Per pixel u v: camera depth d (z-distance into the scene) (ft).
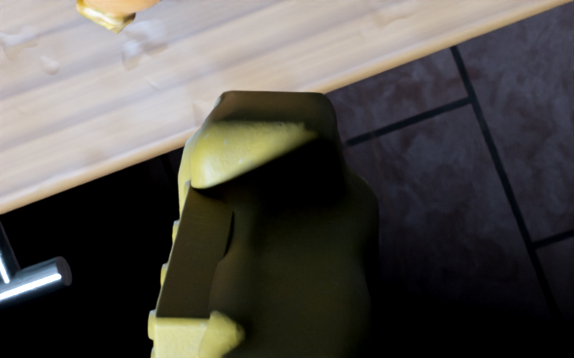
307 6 1.325
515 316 4.329
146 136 1.379
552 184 4.236
